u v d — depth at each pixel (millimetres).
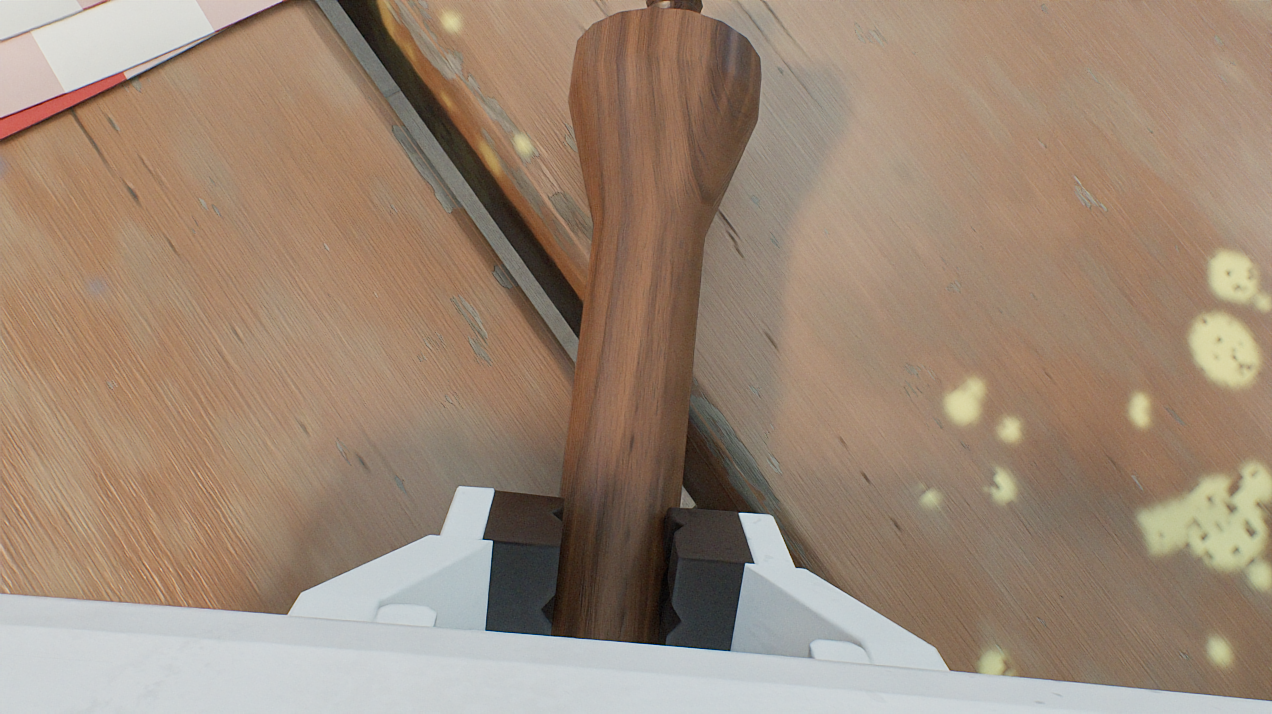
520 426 149
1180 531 166
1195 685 159
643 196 136
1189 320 177
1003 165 179
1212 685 160
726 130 139
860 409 161
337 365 147
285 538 139
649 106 135
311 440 143
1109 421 169
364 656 69
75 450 137
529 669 69
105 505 136
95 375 140
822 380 161
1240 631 163
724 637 112
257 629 71
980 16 187
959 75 182
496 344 152
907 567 155
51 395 138
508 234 188
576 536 124
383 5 171
